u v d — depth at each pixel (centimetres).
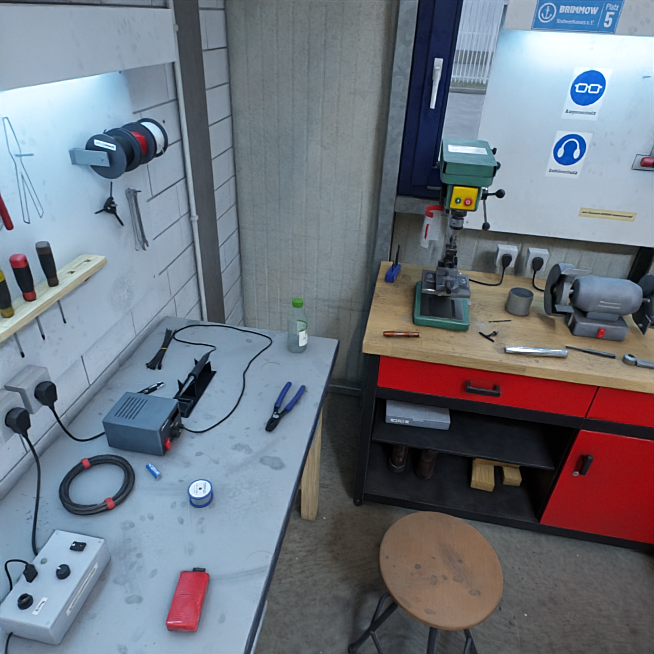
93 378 135.3
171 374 142.4
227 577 92.5
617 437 163.6
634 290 160.1
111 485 109.0
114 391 135.2
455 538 139.0
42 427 117.7
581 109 168.7
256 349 154.5
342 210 220.8
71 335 120.1
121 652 81.2
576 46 159.7
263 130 208.8
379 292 189.3
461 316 169.8
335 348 156.8
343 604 174.2
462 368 160.5
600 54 159.7
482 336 166.0
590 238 191.0
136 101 137.9
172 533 99.7
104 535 98.8
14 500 104.8
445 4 163.1
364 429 182.9
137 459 115.5
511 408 165.4
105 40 95.8
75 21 87.2
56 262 111.5
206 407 131.3
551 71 164.6
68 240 114.4
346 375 270.3
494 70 167.5
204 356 142.3
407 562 132.3
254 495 108.3
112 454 116.5
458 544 137.4
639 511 179.1
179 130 164.7
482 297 189.2
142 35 107.8
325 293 245.1
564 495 181.7
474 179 146.8
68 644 81.8
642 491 173.8
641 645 166.6
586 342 165.5
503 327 171.4
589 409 159.9
